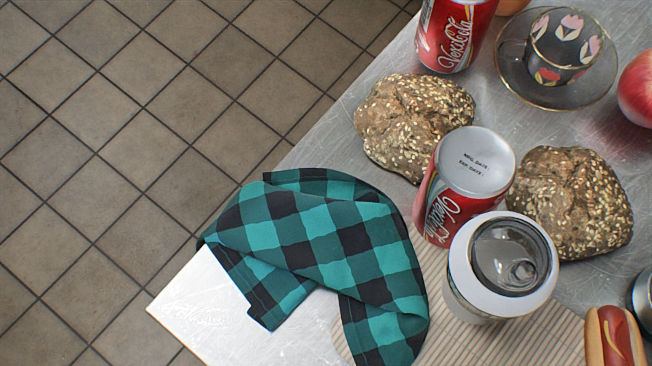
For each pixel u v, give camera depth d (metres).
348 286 0.602
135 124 1.632
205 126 1.630
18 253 1.520
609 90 0.686
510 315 0.498
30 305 1.479
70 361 1.437
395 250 0.607
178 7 1.750
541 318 0.602
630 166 0.657
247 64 1.691
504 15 0.711
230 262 0.622
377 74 0.693
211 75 1.680
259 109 1.647
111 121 1.635
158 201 1.563
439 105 0.636
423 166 0.633
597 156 0.628
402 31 0.711
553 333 0.597
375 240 0.610
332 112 0.678
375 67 0.696
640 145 0.665
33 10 1.745
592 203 0.601
